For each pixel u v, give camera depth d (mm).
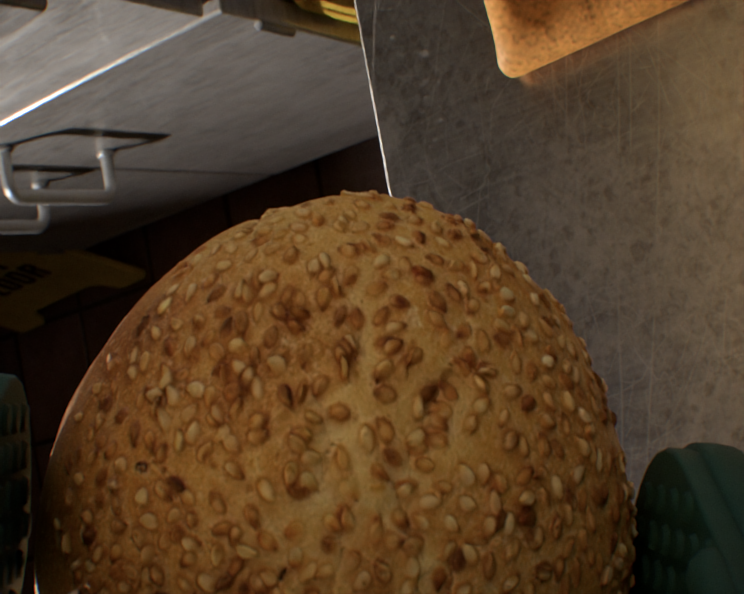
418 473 117
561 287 436
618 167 423
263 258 126
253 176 1340
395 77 466
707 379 410
